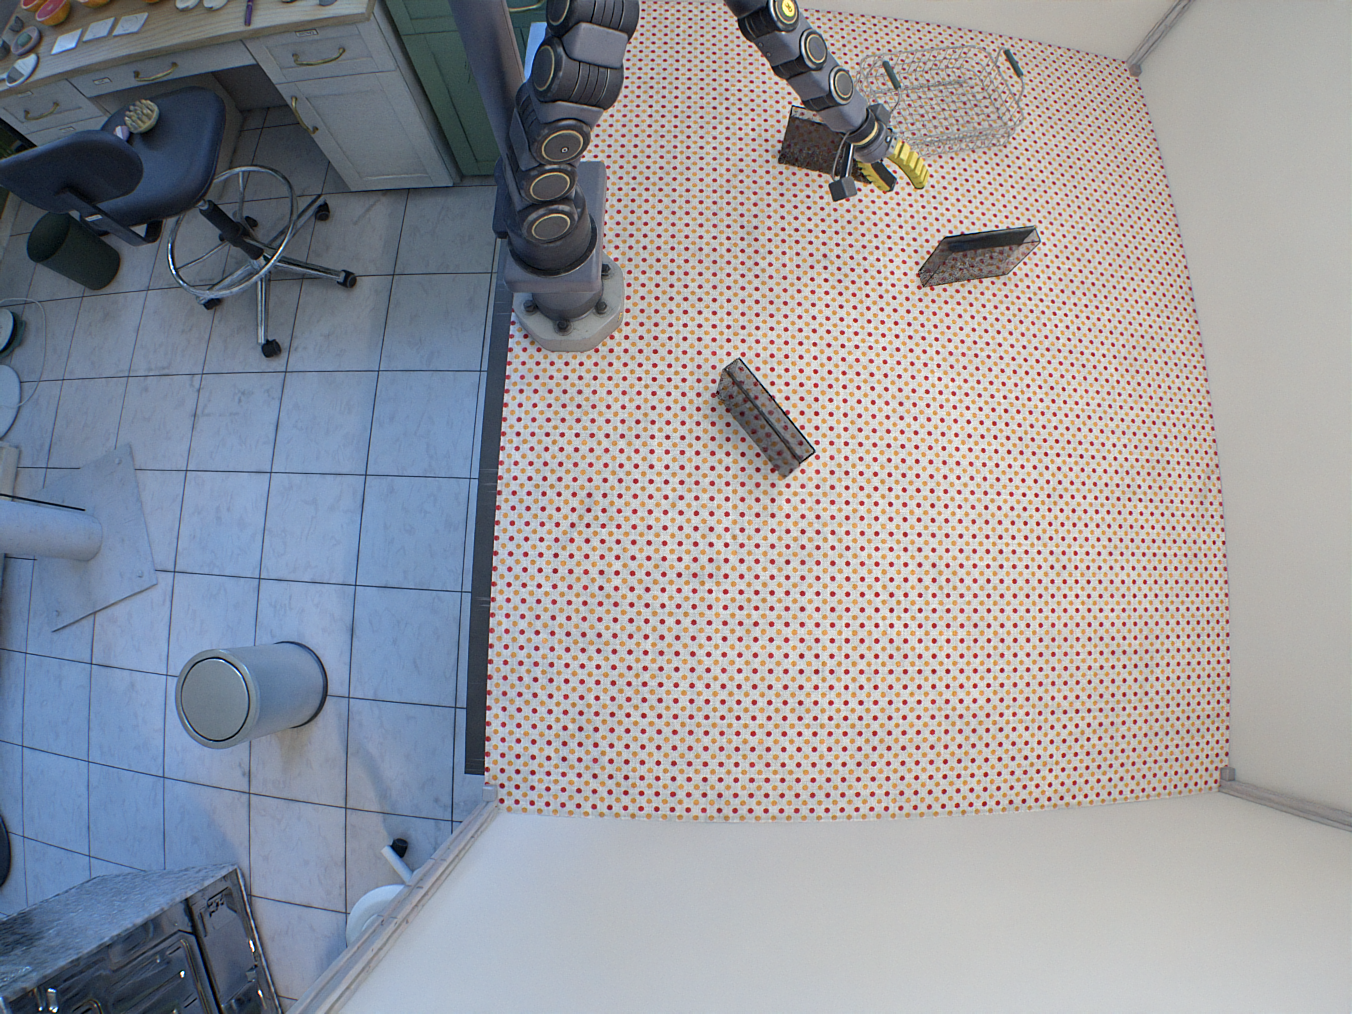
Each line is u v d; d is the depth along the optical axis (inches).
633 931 20.94
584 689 34.08
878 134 27.63
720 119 38.74
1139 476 35.45
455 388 73.63
